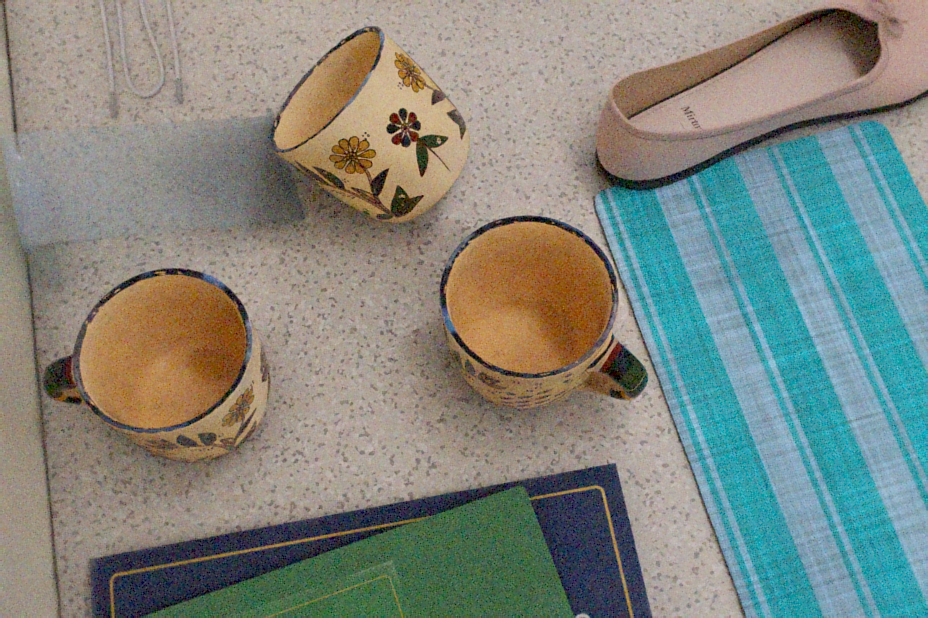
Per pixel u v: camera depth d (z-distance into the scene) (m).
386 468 0.626
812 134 0.703
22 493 0.591
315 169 0.619
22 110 0.724
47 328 0.664
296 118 0.664
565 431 0.632
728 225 0.677
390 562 0.579
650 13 0.741
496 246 0.609
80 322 0.665
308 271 0.674
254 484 0.624
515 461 0.626
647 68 0.663
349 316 0.662
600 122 0.660
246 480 0.625
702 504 0.614
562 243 0.603
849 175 0.688
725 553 0.601
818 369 0.640
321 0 0.752
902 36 0.683
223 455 0.619
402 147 0.612
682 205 0.683
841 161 0.692
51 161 0.708
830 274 0.663
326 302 0.666
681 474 0.621
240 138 0.712
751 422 0.629
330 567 0.579
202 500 0.622
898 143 0.699
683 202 0.684
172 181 0.701
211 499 0.622
